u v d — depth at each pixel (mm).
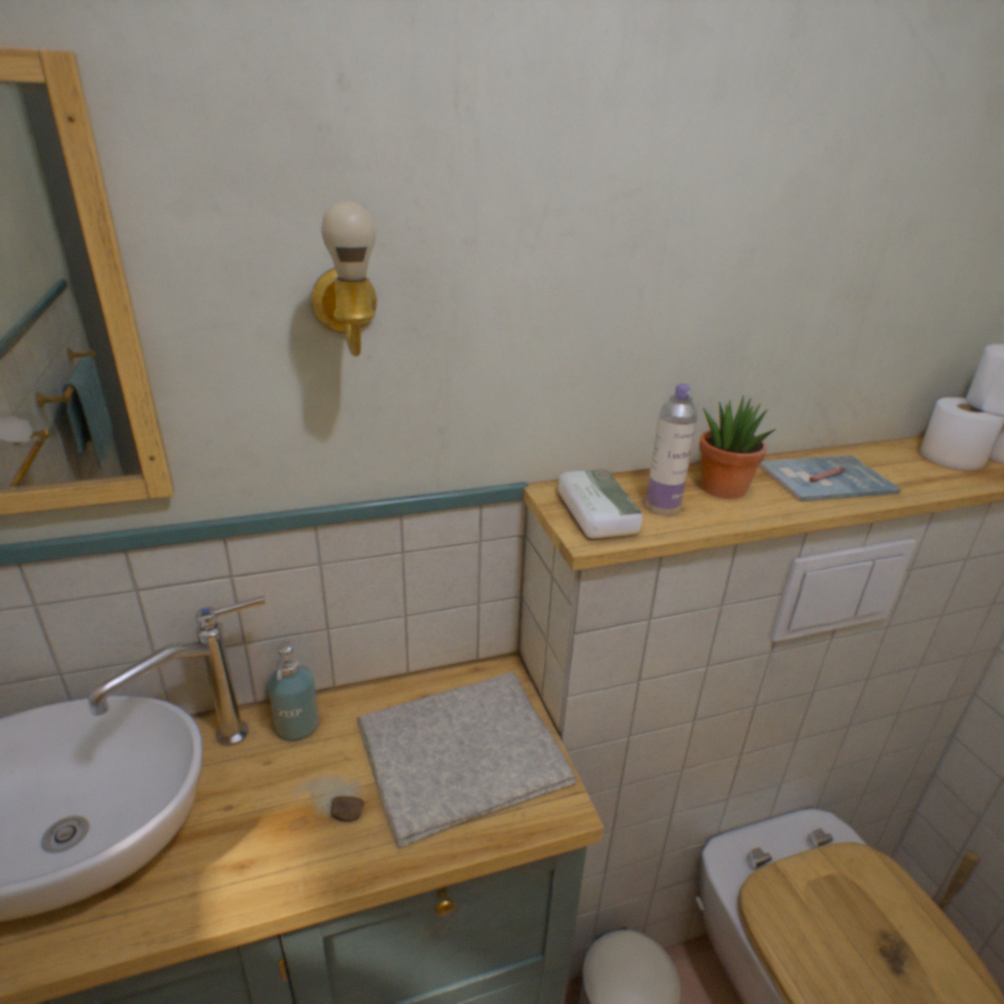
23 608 975
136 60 733
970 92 1052
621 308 1045
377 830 984
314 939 937
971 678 1493
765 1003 1270
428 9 790
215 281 857
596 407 1116
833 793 1550
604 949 1400
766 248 1072
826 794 1542
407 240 904
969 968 1213
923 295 1213
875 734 1482
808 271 1116
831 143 1022
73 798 990
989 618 1398
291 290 889
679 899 1567
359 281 788
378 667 1227
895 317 1217
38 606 980
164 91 752
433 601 1193
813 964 1207
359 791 1039
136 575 1003
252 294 877
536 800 1037
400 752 1092
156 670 1090
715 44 905
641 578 1039
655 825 1385
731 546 1067
